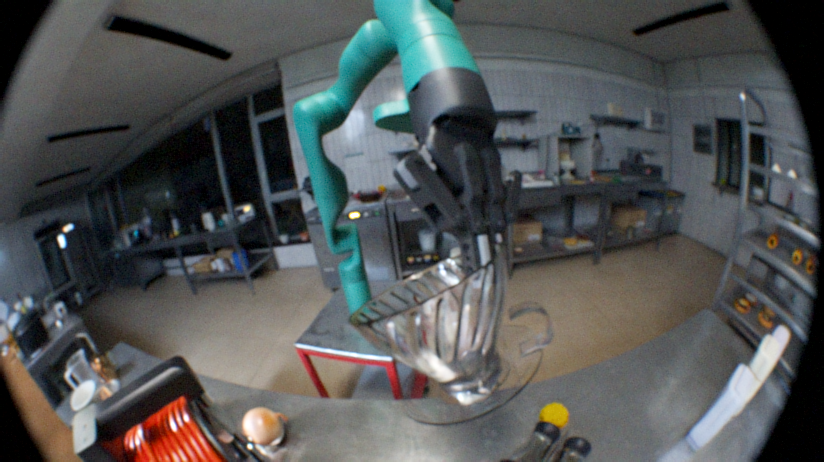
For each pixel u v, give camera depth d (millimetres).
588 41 1927
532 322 1665
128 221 3535
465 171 171
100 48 481
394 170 173
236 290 2787
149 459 75
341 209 646
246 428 295
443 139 174
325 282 2420
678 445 122
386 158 2648
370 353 676
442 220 172
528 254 2261
